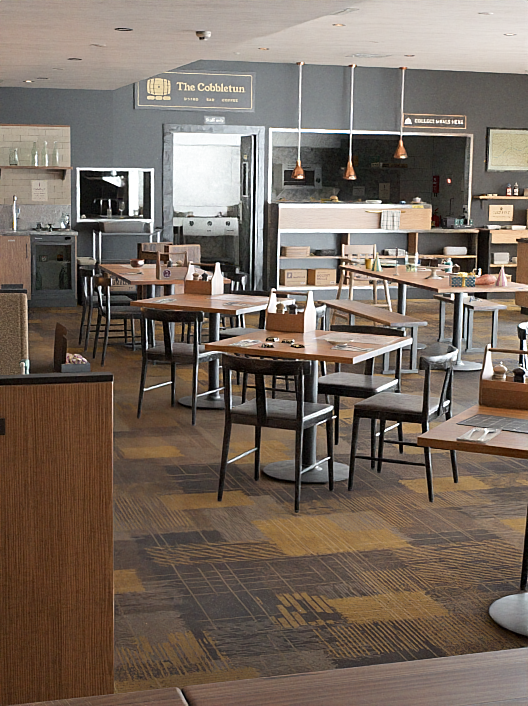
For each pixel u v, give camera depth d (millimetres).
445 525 5648
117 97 14515
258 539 5390
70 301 14227
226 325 12774
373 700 1301
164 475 6489
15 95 14165
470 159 15985
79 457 2801
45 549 2811
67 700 1289
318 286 15280
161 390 8974
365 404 6160
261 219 15258
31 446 2764
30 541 2798
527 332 7379
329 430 6147
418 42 12416
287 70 15076
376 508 5917
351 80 15177
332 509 5887
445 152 20010
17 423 2747
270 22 7617
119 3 6838
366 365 7085
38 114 14275
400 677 1362
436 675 1369
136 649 4132
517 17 10287
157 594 4671
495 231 15679
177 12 7198
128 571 4933
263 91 15028
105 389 2794
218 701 1293
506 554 5229
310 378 6461
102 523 2842
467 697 1312
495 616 4430
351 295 12104
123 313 9997
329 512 5835
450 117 15791
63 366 9612
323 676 1362
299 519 5710
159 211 14878
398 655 4116
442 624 4406
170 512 5791
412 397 6361
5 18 7600
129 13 7276
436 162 20359
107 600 2874
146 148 14712
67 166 14459
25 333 4685
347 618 4452
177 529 5520
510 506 5987
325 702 1295
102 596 2869
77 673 2881
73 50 9632
